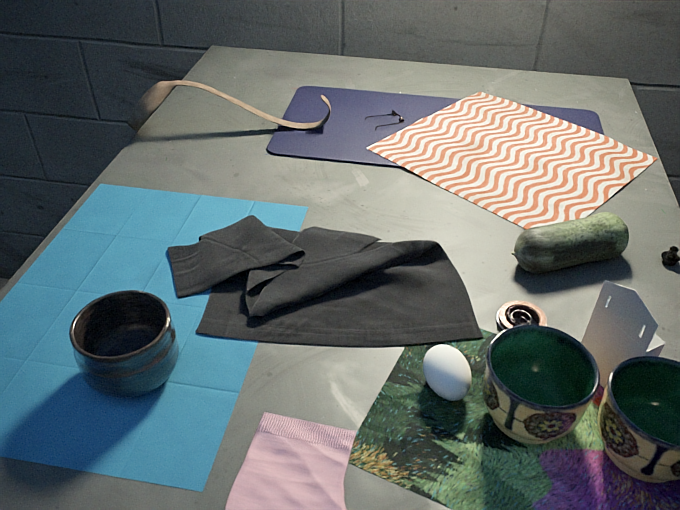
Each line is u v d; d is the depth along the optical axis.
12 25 1.439
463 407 0.603
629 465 0.527
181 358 0.647
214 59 1.224
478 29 1.263
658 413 0.578
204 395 0.611
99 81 1.491
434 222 0.828
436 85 1.144
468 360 0.648
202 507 0.524
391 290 0.722
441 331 0.675
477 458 0.561
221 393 0.613
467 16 1.251
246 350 0.656
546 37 1.249
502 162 0.934
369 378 0.629
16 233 1.866
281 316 0.691
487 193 0.878
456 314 0.695
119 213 0.837
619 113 1.067
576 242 0.732
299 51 1.358
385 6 1.266
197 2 1.329
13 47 1.475
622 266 0.764
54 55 1.469
